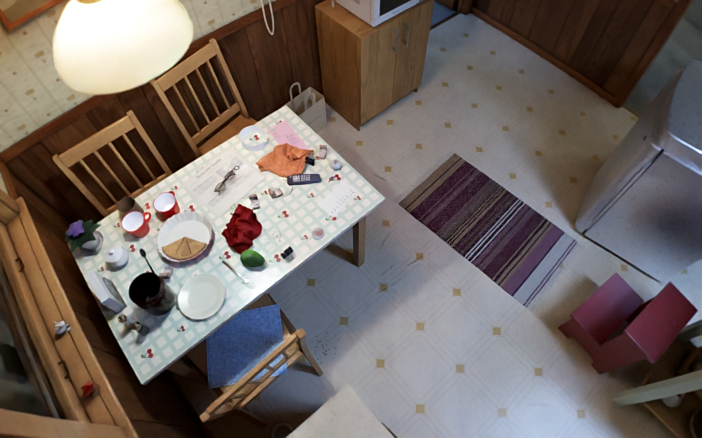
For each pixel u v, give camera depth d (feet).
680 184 6.004
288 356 5.361
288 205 5.904
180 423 5.771
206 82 7.602
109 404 4.044
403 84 9.613
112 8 2.700
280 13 7.660
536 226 8.471
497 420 6.666
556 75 10.784
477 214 8.619
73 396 3.977
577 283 7.856
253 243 5.605
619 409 6.679
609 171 7.492
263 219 5.791
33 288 4.674
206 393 6.904
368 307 7.659
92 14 2.670
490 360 7.163
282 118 6.739
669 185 6.153
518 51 11.259
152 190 6.049
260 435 6.581
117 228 5.730
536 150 9.493
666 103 6.183
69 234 5.186
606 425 6.559
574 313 6.735
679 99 6.001
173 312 5.125
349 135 9.738
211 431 6.600
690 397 6.056
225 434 6.581
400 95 9.865
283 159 6.209
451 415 6.722
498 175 9.140
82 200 7.391
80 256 5.510
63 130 6.231
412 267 8.051
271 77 8.644
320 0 8.090
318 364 7.154
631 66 9.277
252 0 7.052
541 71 10.854
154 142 7.703
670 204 6.375
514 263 8.061
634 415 6.615
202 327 5.031
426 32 8.780
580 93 10.453
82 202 7.421
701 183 5.740
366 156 9.424
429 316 7.568
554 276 7.936
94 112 6.421
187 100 7.582
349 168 6.227
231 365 5.727
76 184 5.978
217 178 6.140
